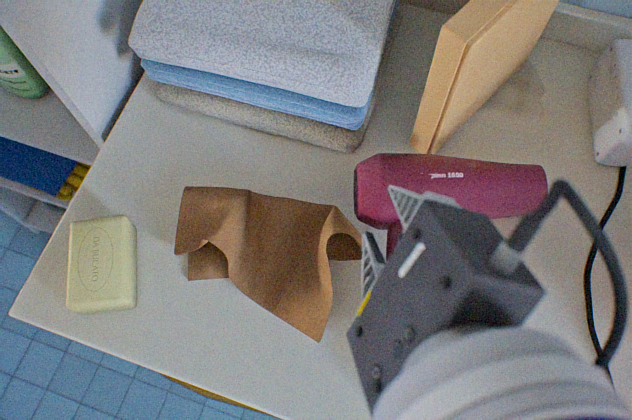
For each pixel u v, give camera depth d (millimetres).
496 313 234
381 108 659
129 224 575
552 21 666
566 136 639
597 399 178
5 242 1531
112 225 561
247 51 534
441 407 183
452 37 451
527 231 222
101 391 1372
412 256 265
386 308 277
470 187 537
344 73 523
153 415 1348
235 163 634
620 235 591
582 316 559
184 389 1371
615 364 540
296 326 549
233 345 554
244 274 578
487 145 637
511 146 636
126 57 660
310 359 547
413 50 691
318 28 542
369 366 279
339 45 537
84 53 581
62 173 1121
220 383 540
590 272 571
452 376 192
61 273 586
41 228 1450
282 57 529
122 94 676
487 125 647
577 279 574
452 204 279
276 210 585
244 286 574
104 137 666
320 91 533
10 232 1542
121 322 565
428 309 243
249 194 605
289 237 579
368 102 597
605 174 620
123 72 663
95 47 596
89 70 598
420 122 583
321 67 524
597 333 552
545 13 577
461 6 693
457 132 644
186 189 597
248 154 638
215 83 585
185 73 588
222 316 565
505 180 542
